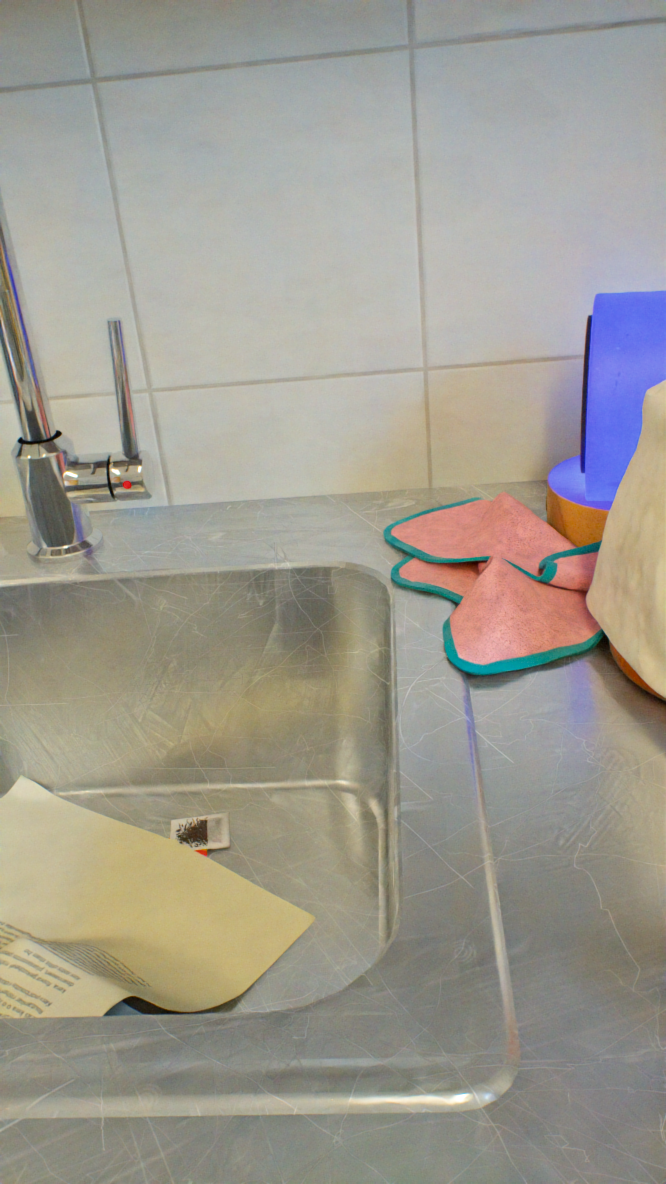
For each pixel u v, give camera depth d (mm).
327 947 598
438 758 467
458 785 446
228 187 662
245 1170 304
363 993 355
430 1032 338
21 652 700
